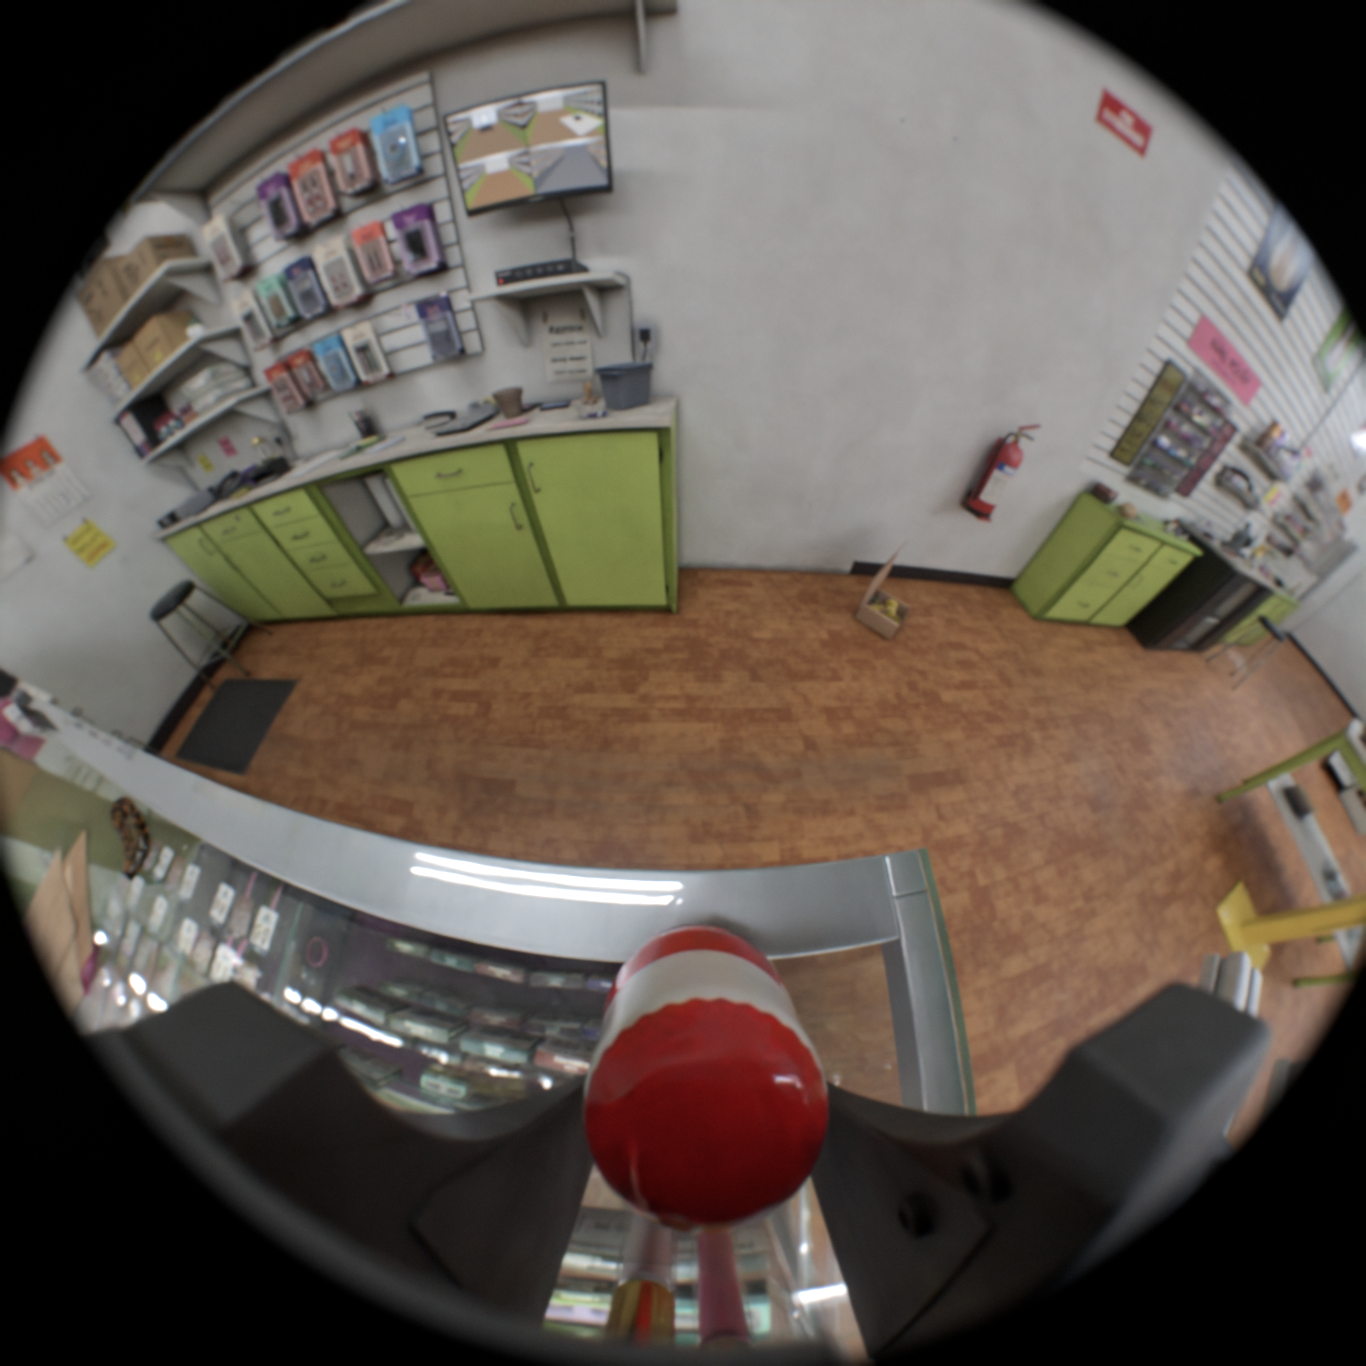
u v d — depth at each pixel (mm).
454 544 1197
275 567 1147
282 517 953
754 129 455
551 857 918
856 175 533
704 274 816
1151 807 918
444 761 1088
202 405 603
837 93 343
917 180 509
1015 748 1168
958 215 563
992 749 1170
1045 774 1082
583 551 1273
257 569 1134
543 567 1325
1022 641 1599
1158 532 1109
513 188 497
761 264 786
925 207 570
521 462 985
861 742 1203
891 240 676
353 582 1295
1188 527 1211
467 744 1140
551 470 1001
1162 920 616
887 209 600
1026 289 688
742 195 616
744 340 993
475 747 1135
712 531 1678
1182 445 925
